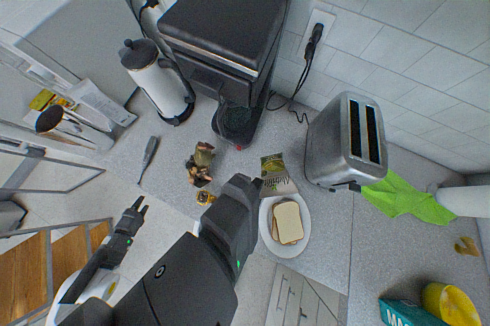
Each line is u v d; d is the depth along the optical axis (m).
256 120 0.471
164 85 0.373
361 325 0.334
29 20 0.269
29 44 0.265
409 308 0.319
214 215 0.121
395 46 0.287
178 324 0.063
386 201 0.438
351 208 0.431
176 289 0.072
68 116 0.332
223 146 0.481
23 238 1.084
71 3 0.304
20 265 0.665
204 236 0.122
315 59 0.389
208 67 0.198
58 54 0.309
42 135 0.310
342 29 0.305
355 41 0.312
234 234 0.108
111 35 0.400
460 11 0.211
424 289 0.346
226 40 0.165
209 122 0.510
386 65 0.323
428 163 0.498
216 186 0.436
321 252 0.387
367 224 0.417
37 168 1.283
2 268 0.655
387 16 0.256
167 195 0.420
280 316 0.728
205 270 0.084
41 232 0.722
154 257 1.102
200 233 0.127
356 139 0.312
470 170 0.460
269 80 0.371
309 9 0.300
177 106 0.448
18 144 1.166
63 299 0.255
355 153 0.305
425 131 0.418
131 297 0.070
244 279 1.086
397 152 0.507
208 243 0.112
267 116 0.530
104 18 0.372
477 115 0.318
